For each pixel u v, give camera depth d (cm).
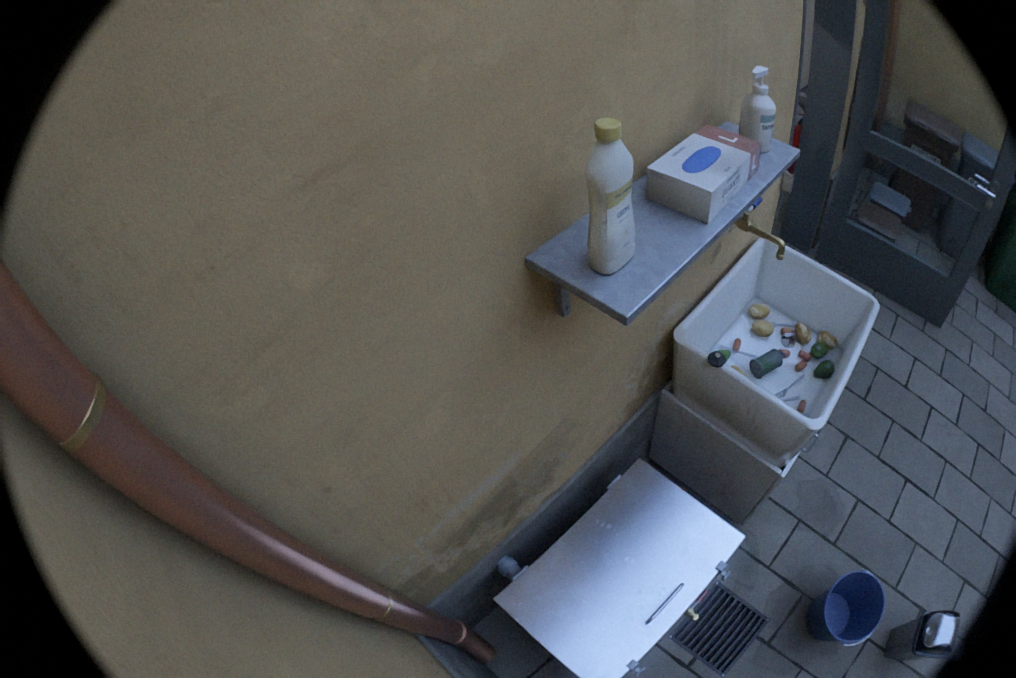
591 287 68.1
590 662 107.4
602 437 144.6
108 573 25.5
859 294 132.9
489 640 158.7
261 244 43.4
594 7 55.3
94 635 17.9
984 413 170.2
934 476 160.4
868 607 124.0
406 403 72.7
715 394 133.0
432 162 53.5
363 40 38.7
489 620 164.2
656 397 157.4
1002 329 199.3
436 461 87.0
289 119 38.5
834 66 174.2
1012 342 190.9
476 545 122.1
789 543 163.0
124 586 26.6
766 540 166.4
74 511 26.1
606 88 66.5
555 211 74.0
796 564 156.4
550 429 114.4
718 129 83.0
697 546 124.4
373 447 72.3
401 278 59.7
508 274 74.2
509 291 76.5
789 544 162.7
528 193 67.7
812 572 152.2
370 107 43.9
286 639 50.0
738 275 147.5
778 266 155.9
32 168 20.6
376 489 78.3
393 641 93.3
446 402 79.9
